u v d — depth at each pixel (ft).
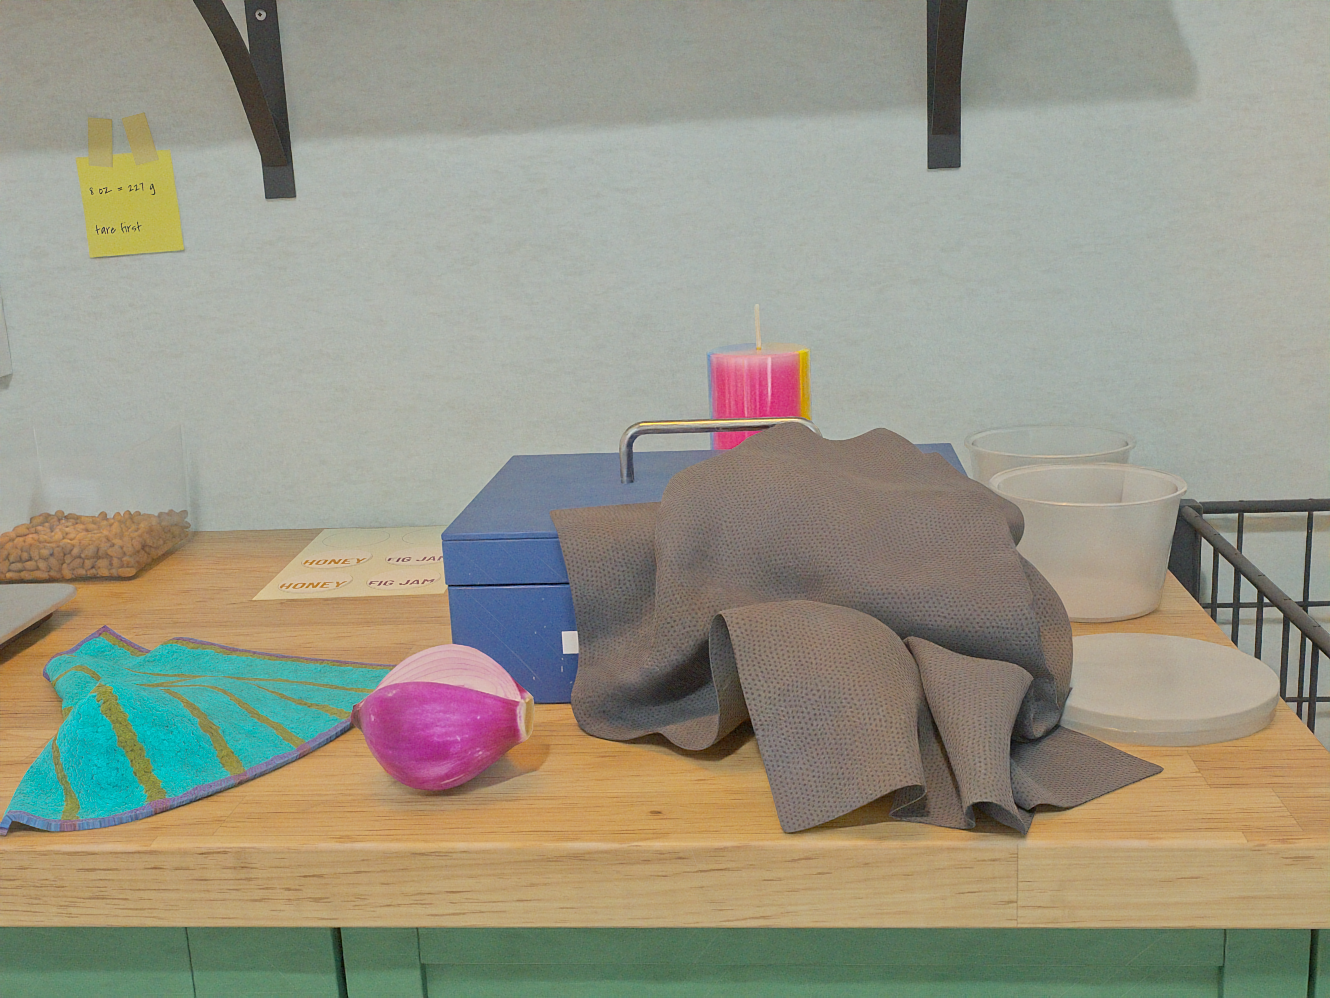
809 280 3.653
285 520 3.916
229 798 2.240
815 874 2.019
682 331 3.709
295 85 3.647
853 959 2.189
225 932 2.267
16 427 3.918
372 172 3.681
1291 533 3.700
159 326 3.820
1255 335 3.594
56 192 3.760
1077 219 3.565
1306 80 3.448
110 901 2.121
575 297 3.712
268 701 2.490
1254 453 3.661
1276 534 3.703
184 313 3.806
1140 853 1.972
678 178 3.622
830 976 2.227
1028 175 3.551
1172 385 3.639
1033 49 3.483
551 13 3.555
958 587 2.279
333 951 2.262
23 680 2.815
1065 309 3.617
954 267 3.616
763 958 2.201
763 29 3.523
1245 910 1.978
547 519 2.564
